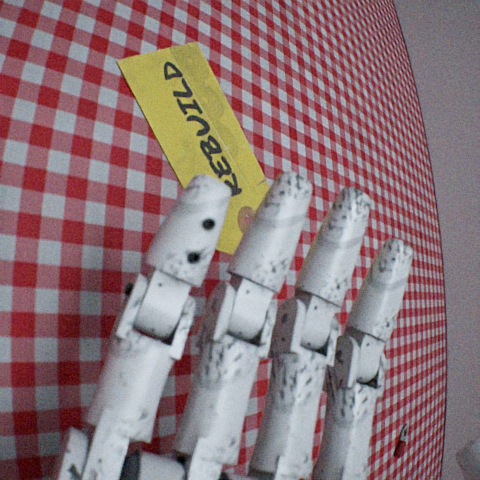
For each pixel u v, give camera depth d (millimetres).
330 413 94
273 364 93
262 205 93
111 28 129
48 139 109
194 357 138
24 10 104
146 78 138
